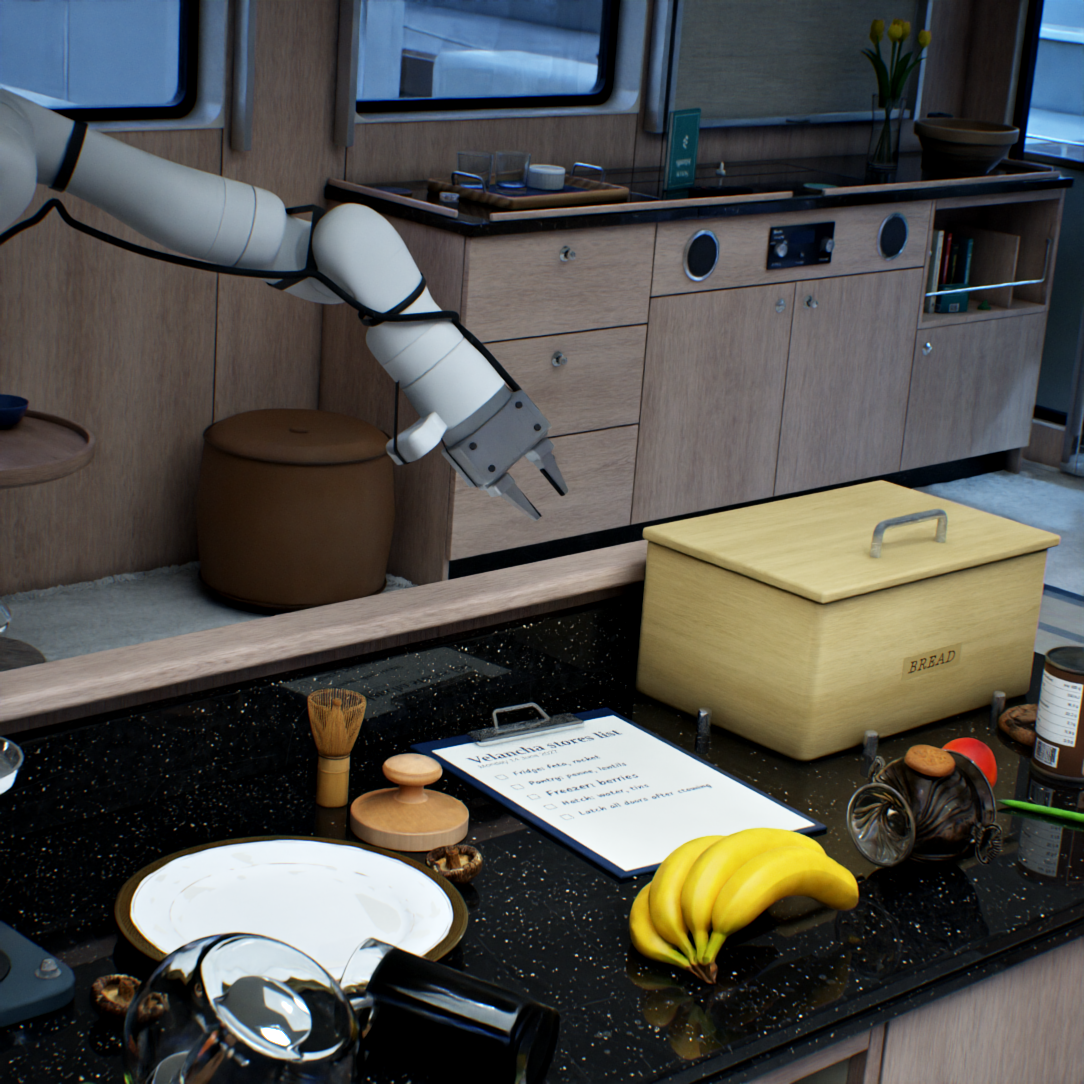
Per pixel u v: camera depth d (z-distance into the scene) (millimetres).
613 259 5642
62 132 1971
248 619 5321
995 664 2465
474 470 2082
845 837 2132
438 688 2290
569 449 5706
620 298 5692
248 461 5246
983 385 6781
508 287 5435
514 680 2359
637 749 2280
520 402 2091
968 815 2035
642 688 2426
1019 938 1990
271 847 1974
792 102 6654
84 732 2018
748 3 6436
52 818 2019
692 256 5815
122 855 1984
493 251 5376
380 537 5388
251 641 2117
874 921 1973
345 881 1947
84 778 2031
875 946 1929
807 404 6270
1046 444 7155
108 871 1954
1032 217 6874
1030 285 6912
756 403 6129
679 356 5885
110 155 1981
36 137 1965
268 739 2160
